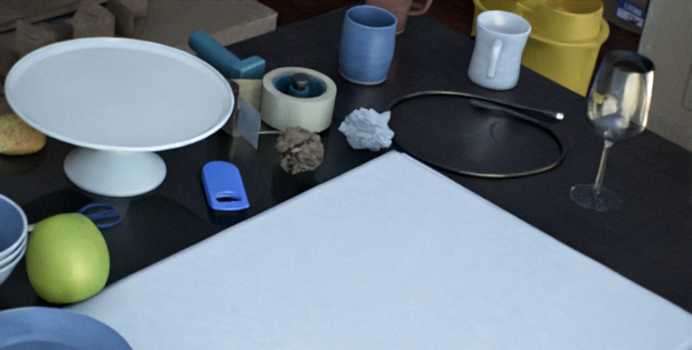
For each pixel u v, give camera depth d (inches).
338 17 98.83
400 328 70.66
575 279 75.88
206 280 71.79
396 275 74.18
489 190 83.29
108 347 65.32
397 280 73.84
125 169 77.73
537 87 94.32
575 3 153.95
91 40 81.27
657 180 86.66
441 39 98.15
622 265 78.81
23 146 78.93
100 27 144.85
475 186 83.44
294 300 71.35
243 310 70.21
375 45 90.14
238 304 70.55
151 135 74.41
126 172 77.70
